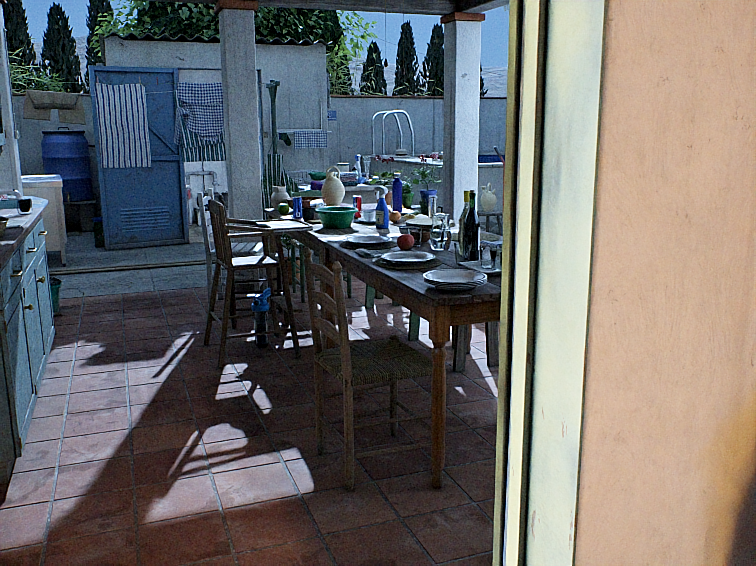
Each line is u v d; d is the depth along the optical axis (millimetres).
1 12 5035
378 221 4160
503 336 1119
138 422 3279
